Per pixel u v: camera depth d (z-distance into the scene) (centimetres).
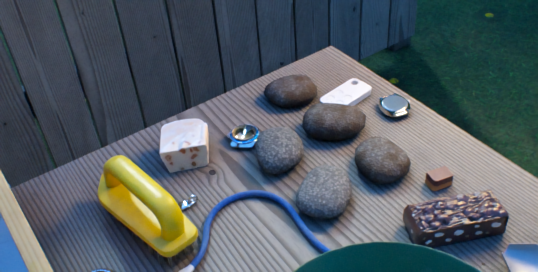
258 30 196.8
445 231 65.4
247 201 74.2
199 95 196.1
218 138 83.6
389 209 71.8
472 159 77.3
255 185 76.2
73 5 156.3
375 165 74.0
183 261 67.8
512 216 69.8
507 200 71.7
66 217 74.1
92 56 166.9
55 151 175.6
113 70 173.0
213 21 184.3
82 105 173.0
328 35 217.7
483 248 66.6
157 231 66.6
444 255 53.9
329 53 98.0
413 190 73.9
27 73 158.6
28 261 53.7
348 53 227.5
